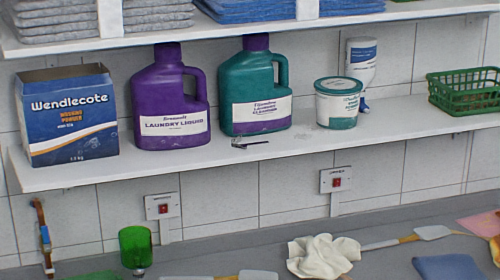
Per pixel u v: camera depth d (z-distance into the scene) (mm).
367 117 2269
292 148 2098
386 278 2327
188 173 2319
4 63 2015
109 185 2262
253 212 2447
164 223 2350
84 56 2071
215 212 2407
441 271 2320
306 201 2486
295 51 2241
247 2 1830
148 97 2011
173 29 1825
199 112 2059
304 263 2337
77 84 1943
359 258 2360
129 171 1988
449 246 2474
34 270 2289
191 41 2139
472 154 2594
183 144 2087
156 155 2064
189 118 2057
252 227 2471
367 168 2496
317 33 2236
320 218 2516
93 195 2262
